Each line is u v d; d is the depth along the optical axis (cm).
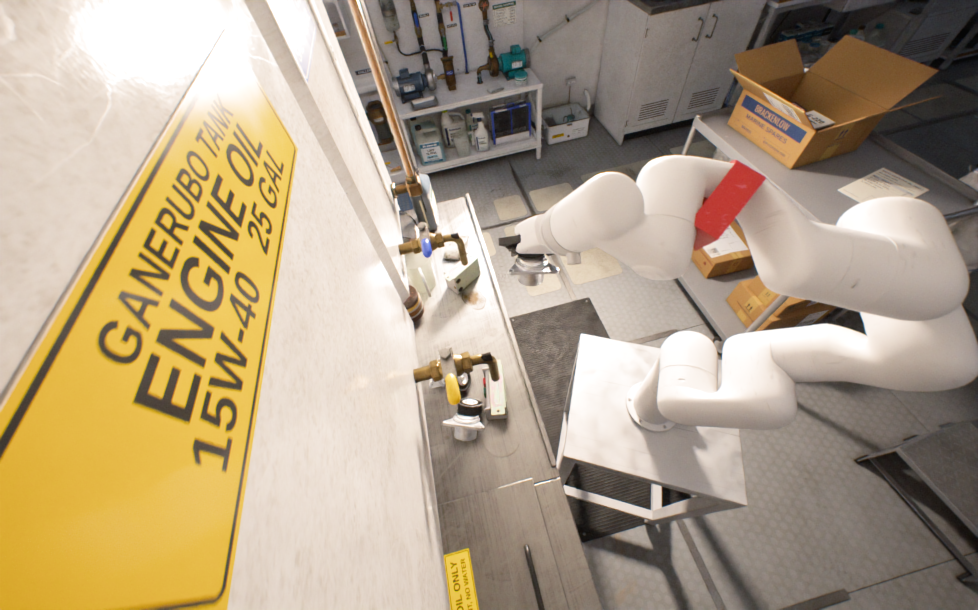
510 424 83.1
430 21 233.3
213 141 16.1
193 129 14.9
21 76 9.0
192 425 11.2
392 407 33.8
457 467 78.9
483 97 236.1
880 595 120.9
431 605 30.4
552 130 284.0
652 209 39.5
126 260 10.4
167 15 15.3
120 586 8.2
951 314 40.9
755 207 40.4
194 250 13.2
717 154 213.5
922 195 113.1
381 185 60.1
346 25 206.6
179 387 11.1
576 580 65.6
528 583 65.5
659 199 39.3
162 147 12.9
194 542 10.3
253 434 13.8
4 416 7.0
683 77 248.3
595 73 286.4
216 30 19.1
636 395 87.7
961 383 40.4
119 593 8.1
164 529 9.5
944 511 132.0
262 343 15.9
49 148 9.2
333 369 22.9
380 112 254.6
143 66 13.2
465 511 73.2
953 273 34.7
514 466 77.8
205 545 10.6
